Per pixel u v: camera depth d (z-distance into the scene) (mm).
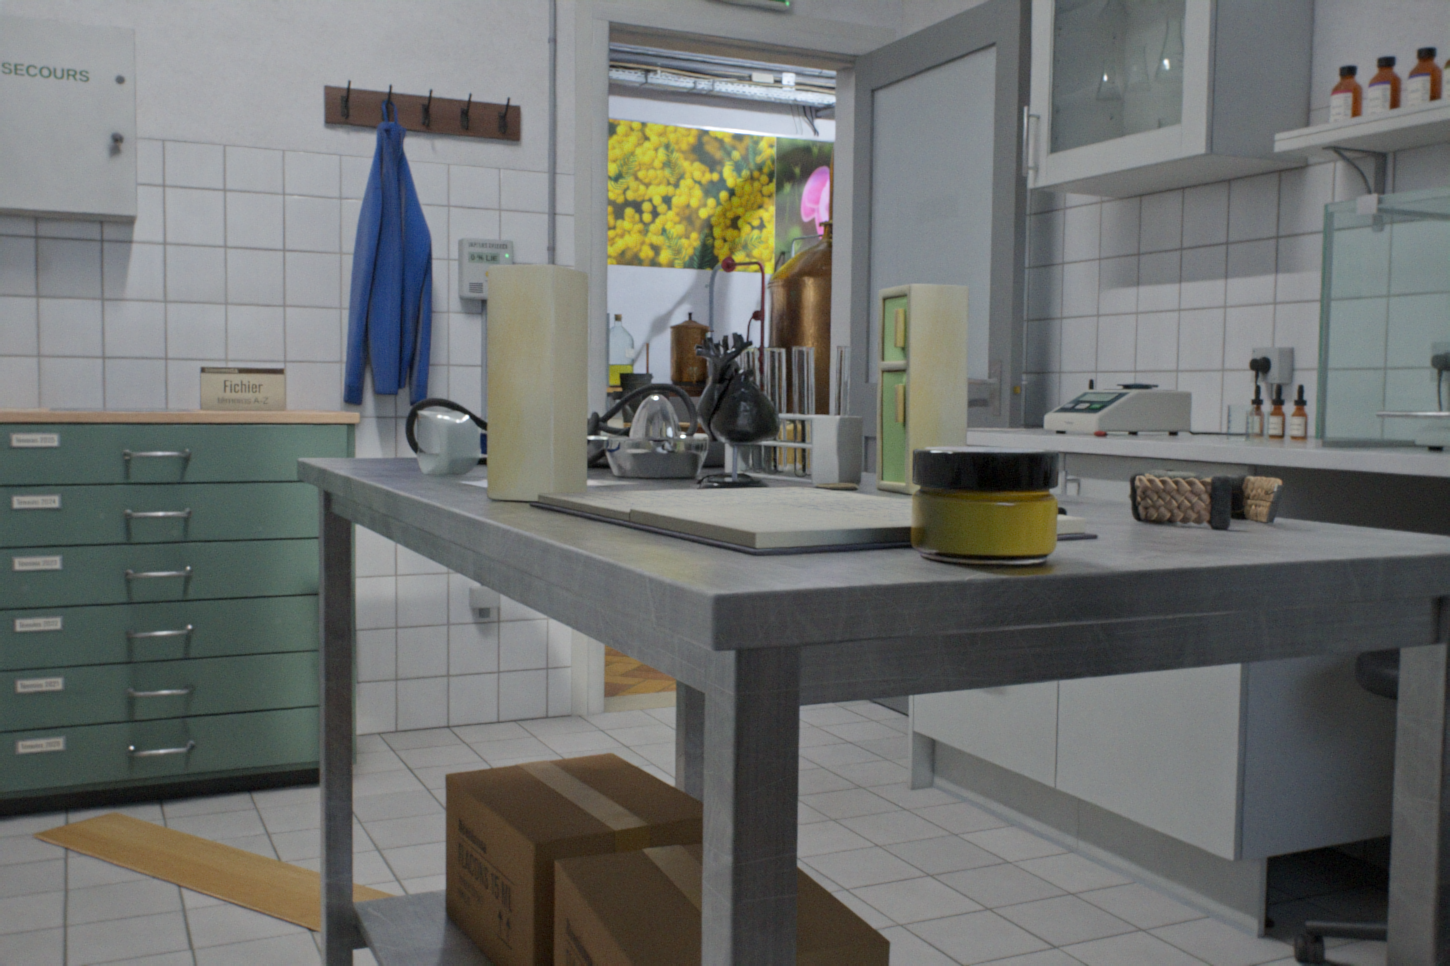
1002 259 3731
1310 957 2385
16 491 3039
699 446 1603
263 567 3273
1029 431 3238
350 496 1569
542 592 1037
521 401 1222
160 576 3134
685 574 751
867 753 3775
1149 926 2562
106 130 3387
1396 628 943
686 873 1546
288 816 3151
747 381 1378
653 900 1464
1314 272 3031
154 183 3580
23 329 3472
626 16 4090
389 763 3609
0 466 3022
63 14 3466
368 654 3894
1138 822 2788
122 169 3408
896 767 3636
